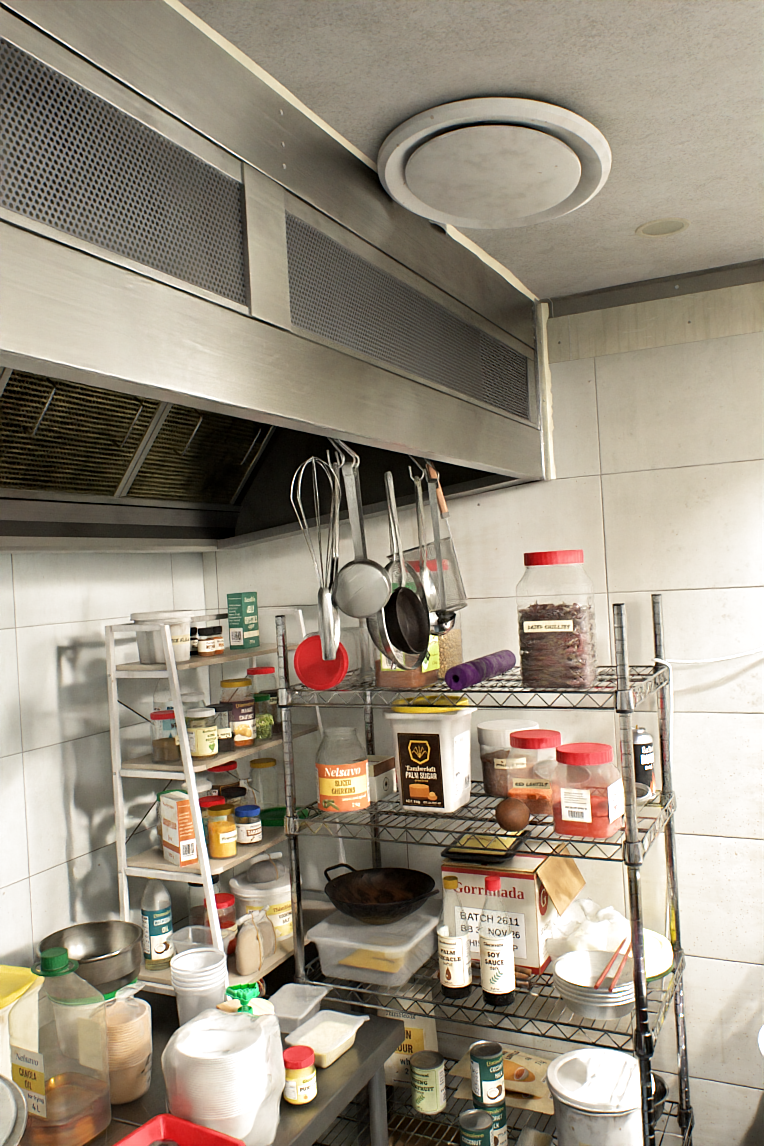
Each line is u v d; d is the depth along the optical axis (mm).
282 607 2806
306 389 1325
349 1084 1839
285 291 1286
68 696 2400
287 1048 1799
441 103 1368
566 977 2058
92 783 2459
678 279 2285
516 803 2010
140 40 1040
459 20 1164
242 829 2264
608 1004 1922
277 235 1275
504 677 2504
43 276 890
